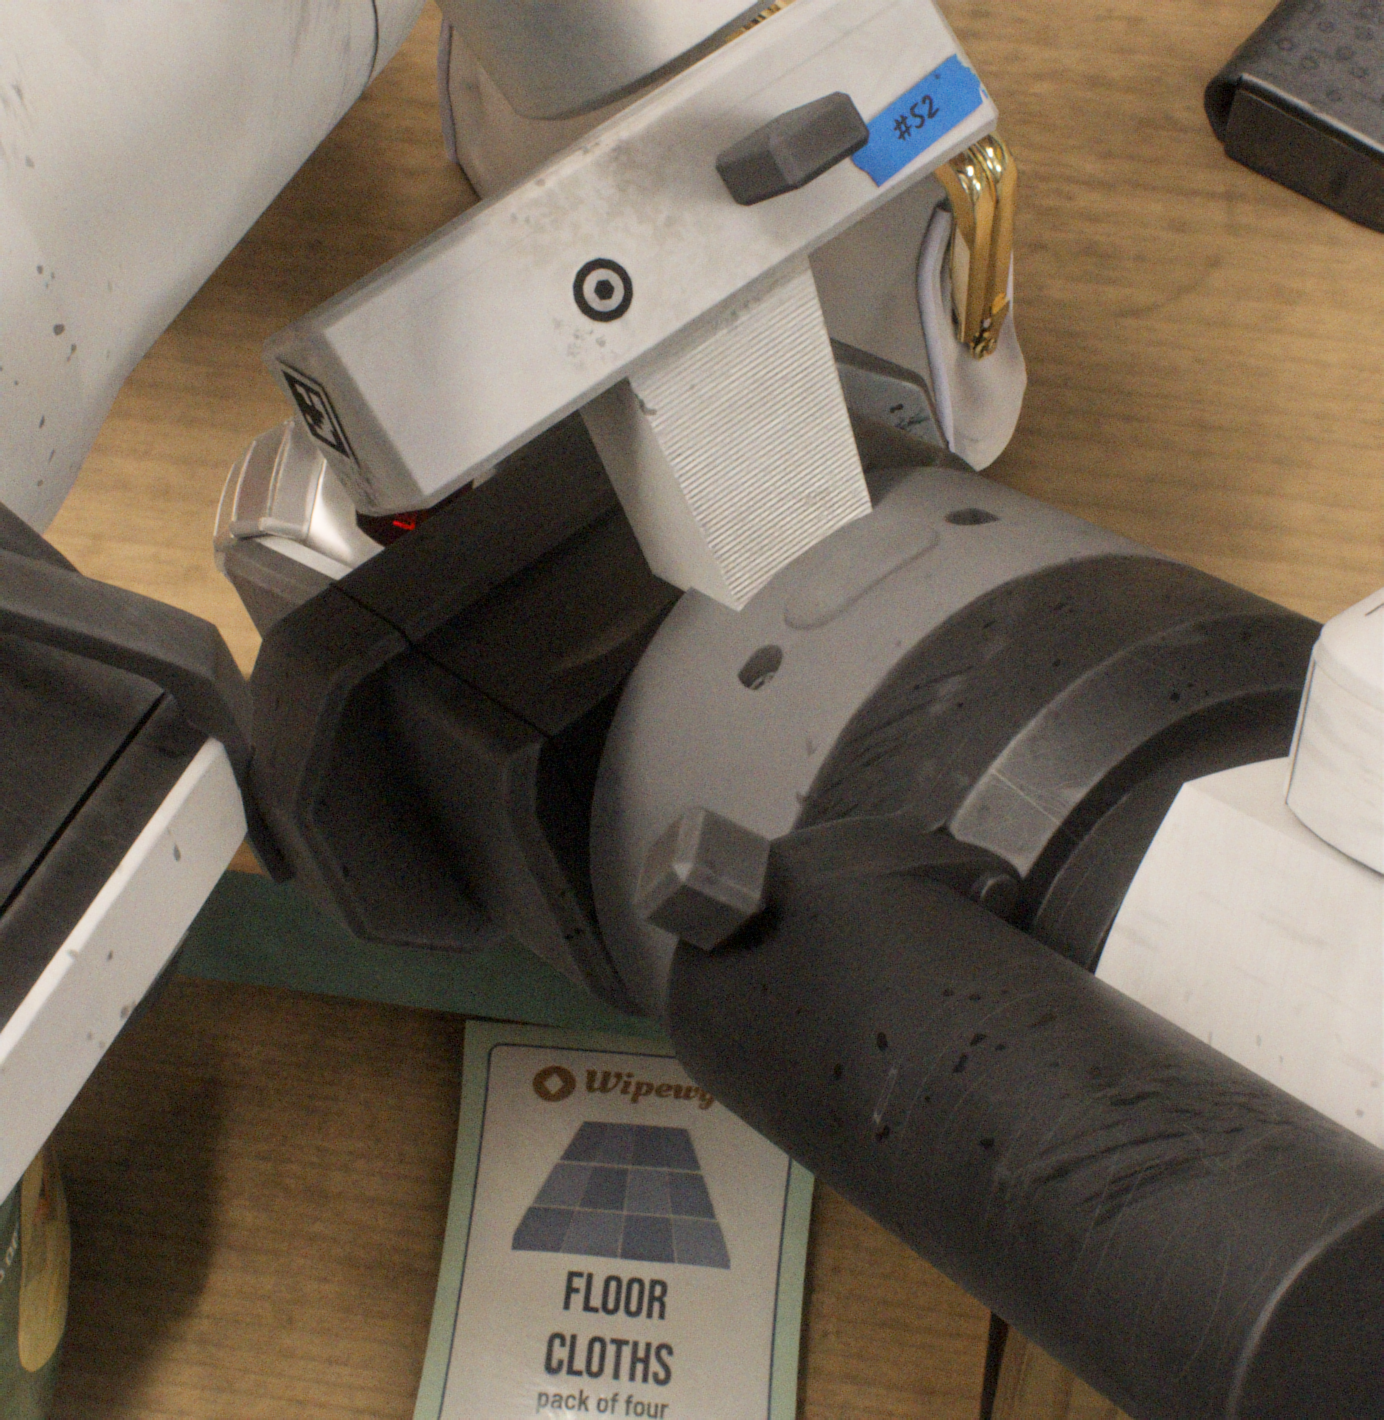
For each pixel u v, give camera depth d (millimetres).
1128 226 674
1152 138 687
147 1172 1294
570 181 374
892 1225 329
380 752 462
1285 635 378
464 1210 1261
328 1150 1299
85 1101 1311
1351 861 323
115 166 304
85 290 297
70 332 294
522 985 768
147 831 209
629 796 408
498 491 481
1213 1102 302
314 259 671
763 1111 345
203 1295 1266
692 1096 1282
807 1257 1272
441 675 450
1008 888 357
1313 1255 282
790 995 339
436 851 473
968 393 612
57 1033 199
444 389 369
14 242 286
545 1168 1261
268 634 472
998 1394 1090
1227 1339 284
